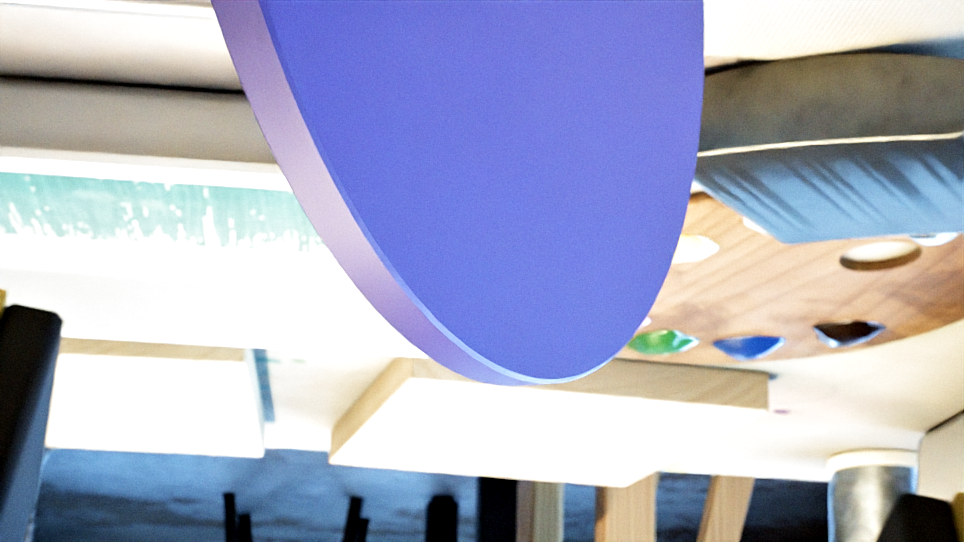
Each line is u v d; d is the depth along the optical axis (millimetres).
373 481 5477
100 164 515
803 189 527
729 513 1667
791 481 5245
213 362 780
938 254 649
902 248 658
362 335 696
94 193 618
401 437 911
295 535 6536
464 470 987
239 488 5671
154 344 780
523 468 976
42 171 519
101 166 515
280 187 525
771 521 5901
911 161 493
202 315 692
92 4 436
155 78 532
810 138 488
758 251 653
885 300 706
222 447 951
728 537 1661
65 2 435
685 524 6015
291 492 5706
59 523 6466
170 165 516
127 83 537
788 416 920
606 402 823
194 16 439
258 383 884
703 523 1680
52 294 688
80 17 494
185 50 512
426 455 952
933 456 916
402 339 697
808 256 657
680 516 5872
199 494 5799
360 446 936
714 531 1661
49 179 606
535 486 1855
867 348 790
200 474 5469
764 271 676
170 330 690
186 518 6261
